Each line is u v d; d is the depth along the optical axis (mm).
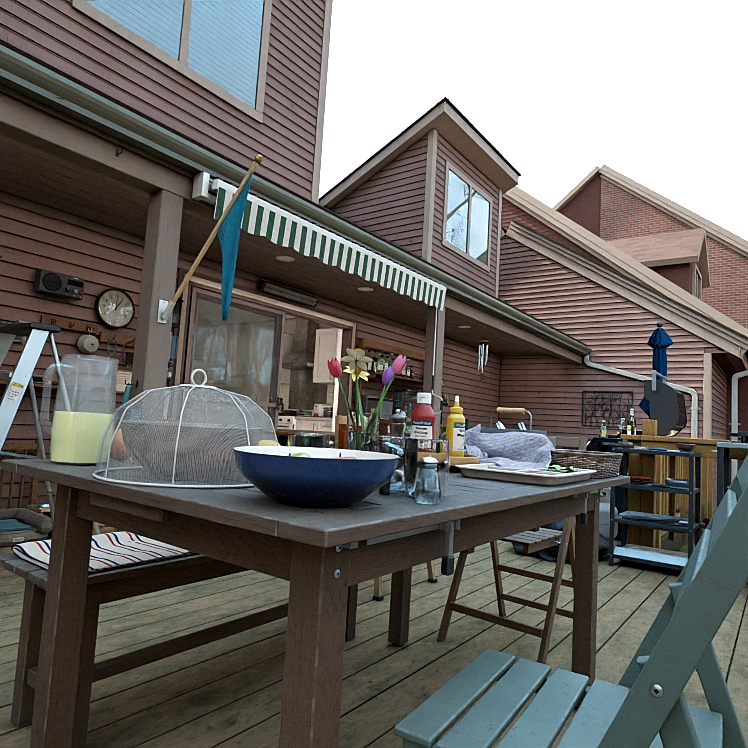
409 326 7948
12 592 2528
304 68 5806
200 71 4775
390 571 868
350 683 1846
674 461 4021
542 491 1198
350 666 1976
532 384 10108
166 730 1508
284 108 5578
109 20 4107
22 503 3931
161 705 1635
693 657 528
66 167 3366
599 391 9381
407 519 765
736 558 519
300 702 735
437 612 2612
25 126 2581
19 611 2306
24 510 3710
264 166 5364
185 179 3272
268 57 5405
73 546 1169
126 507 909
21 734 1449
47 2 3775
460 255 8563
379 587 2748
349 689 1804
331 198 8794
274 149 5458
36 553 1472
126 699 1658
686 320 8709
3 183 3670
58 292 4022
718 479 3359
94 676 1520
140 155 3030
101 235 4400
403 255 4870
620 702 842
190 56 4695
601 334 9486
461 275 8612
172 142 3045
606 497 4504
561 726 771
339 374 1453
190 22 4670
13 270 3892
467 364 9441
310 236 3856
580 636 1769
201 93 4777
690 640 531
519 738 726
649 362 8994
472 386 9605
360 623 2408
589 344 9578
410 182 8083
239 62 5118
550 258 10169
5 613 2274
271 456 735
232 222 2847
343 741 1508
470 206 8821
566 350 8952
